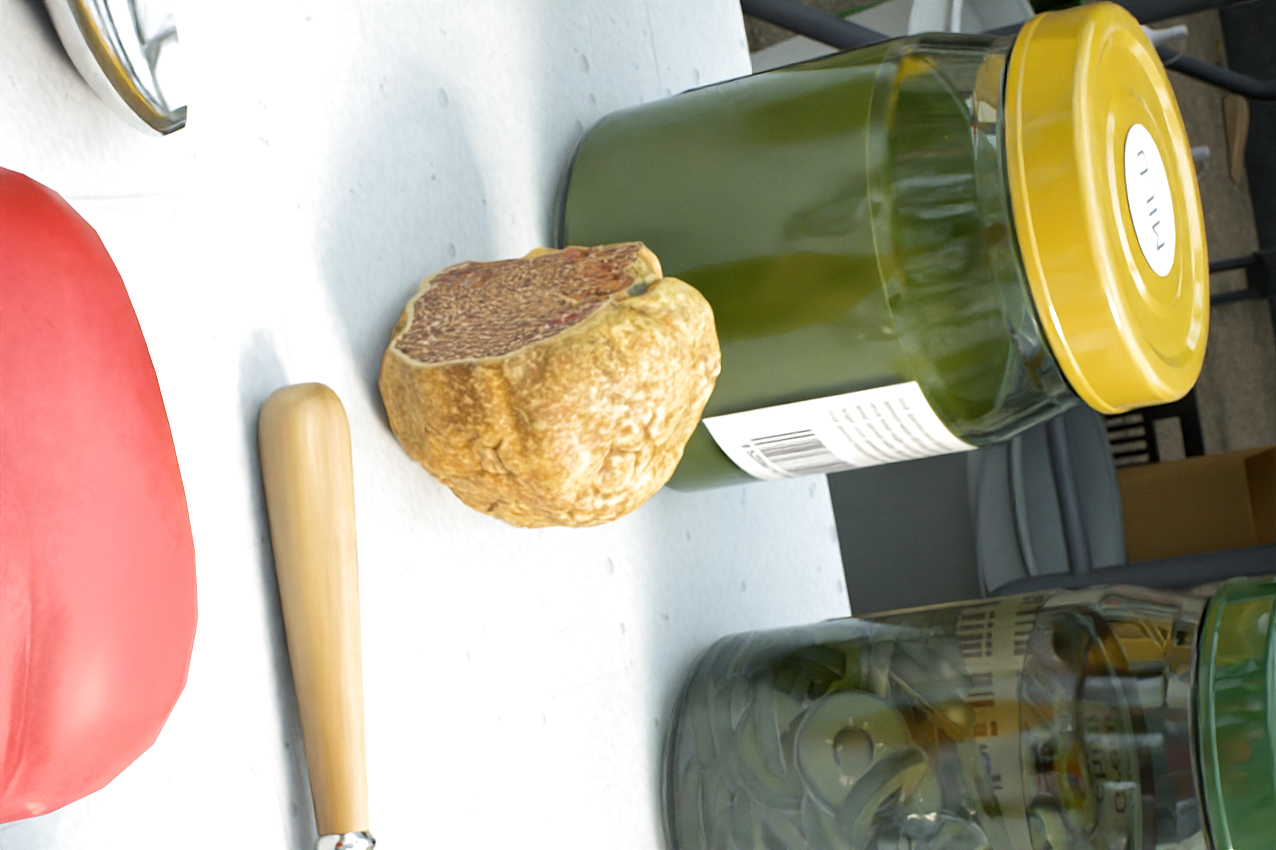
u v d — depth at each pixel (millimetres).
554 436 407
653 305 413
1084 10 452
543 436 407
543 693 468
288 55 421
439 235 456
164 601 251
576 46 511
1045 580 1953
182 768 374
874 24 2205
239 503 394
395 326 432
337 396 398
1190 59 2984
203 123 398
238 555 392
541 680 468
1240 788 439
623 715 494
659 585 514
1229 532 2784
